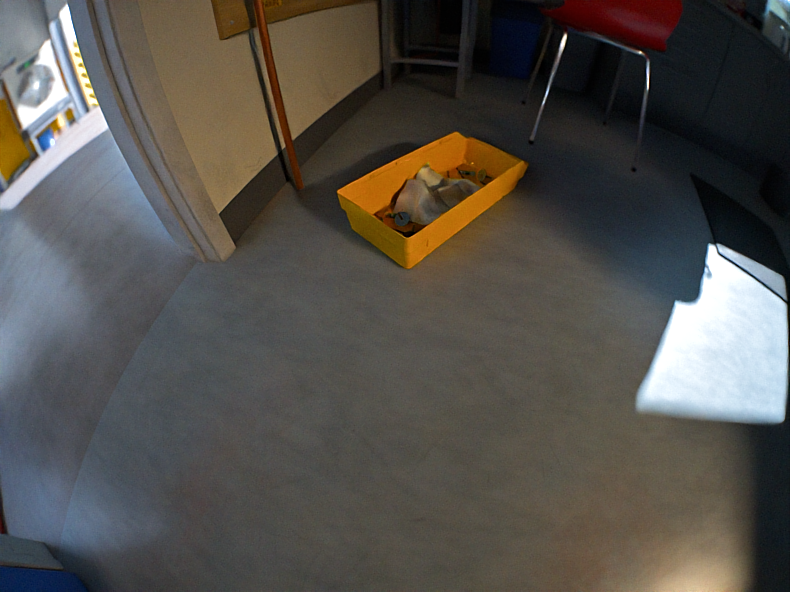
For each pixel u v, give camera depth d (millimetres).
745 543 236
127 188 949
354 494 401
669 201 855
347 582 322
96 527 294
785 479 277
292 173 882
